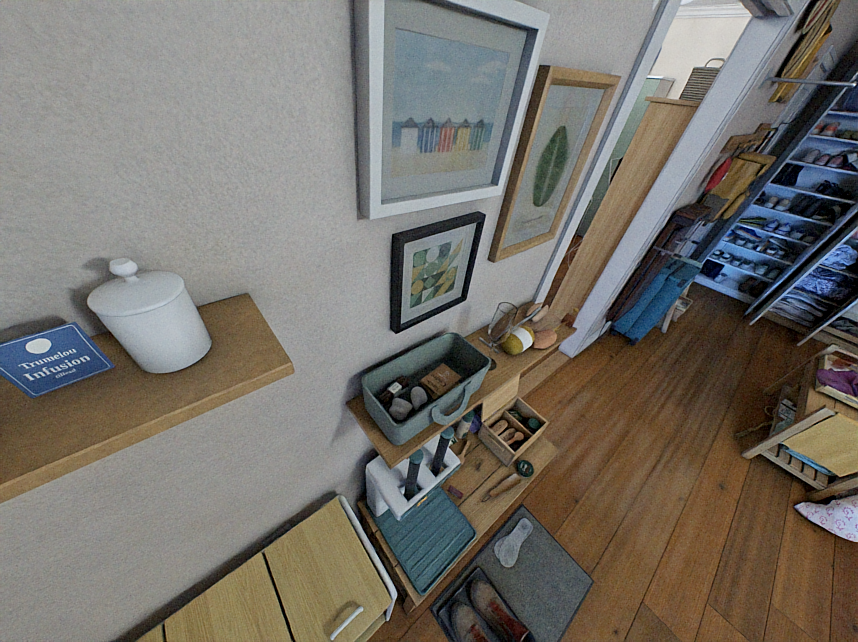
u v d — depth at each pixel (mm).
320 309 539
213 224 361
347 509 944
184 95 286
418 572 1031
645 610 1364
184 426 497
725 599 1420
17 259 278
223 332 368
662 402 2312
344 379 704
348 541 869
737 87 1392
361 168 430
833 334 3105
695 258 4105
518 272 973
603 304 2223
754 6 1163
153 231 329
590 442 1992
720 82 1426
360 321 625
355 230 492
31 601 501
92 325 342
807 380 2023
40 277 294
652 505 1719
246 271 418
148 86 269
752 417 2279
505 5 404
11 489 231
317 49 330
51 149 255
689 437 2092
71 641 619
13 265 279
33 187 261
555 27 516
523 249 849
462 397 767
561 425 2072
